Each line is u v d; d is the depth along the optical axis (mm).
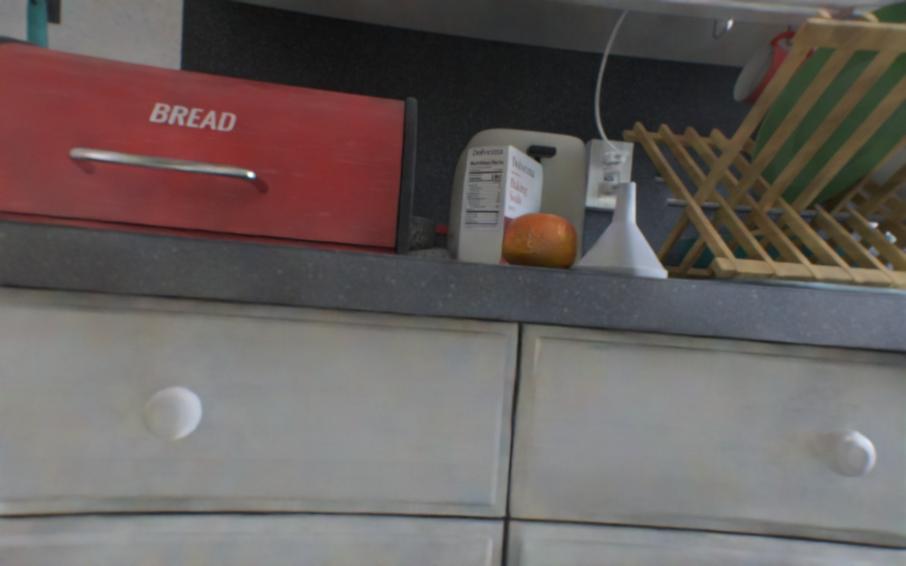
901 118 531
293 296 370
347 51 995
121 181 431
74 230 356
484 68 1023
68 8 955
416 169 1010
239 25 975
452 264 382
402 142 491
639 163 1057
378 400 396
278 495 388
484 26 976
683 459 421
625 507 416
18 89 449
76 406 374
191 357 382
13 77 457
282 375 388
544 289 389
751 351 430
